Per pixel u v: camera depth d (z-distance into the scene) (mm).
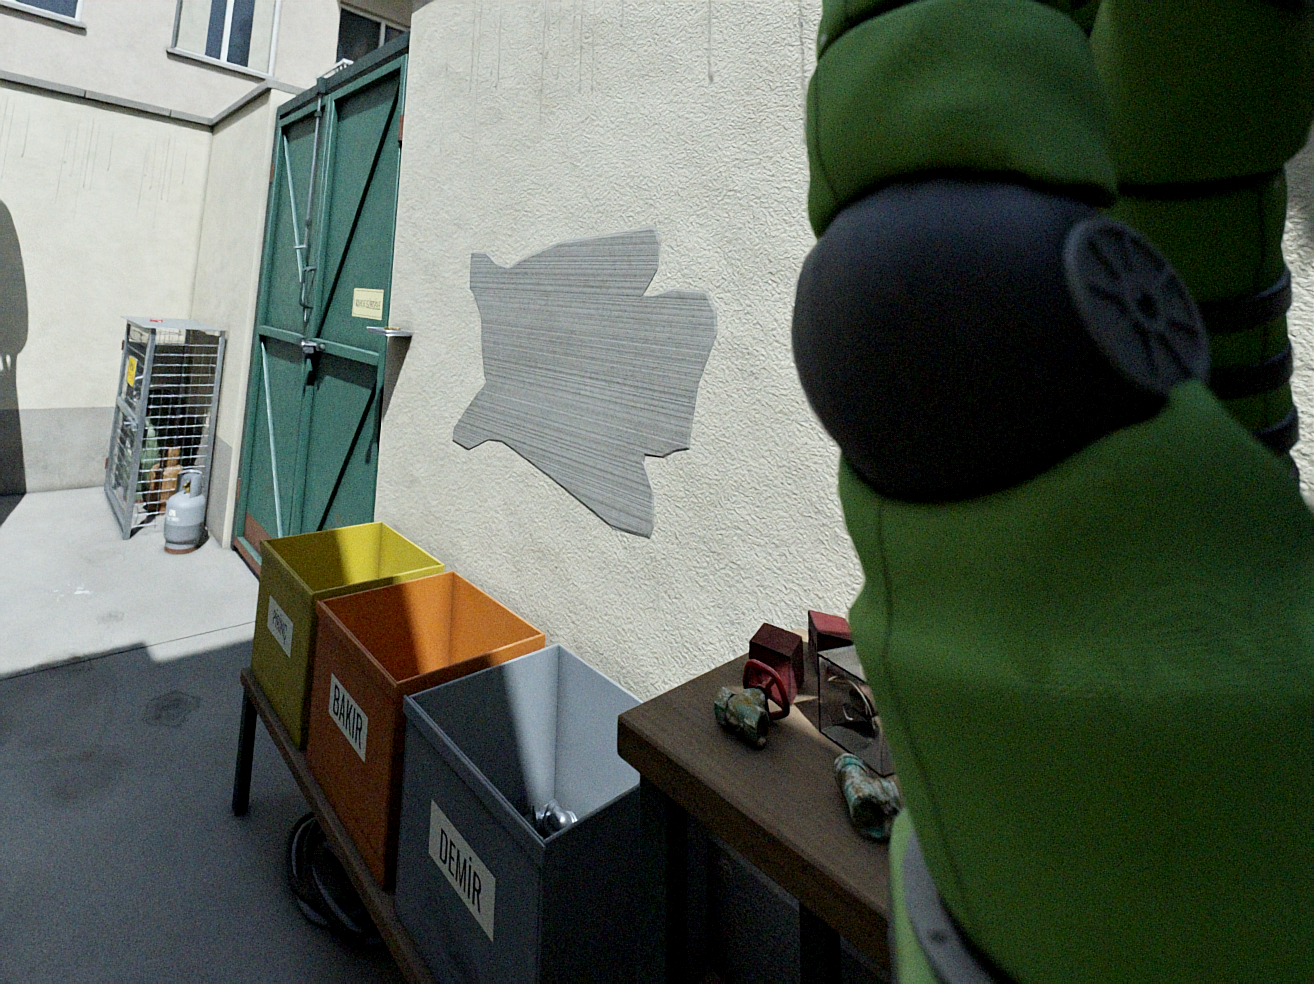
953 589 199
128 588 2814
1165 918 152
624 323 1387
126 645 2382
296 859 1523
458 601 1647
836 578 987
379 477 2135
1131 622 168
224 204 4209
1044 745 170
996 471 199
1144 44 299
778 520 1069
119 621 2542
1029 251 200
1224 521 169
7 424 3856
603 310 1440
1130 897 157
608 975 899
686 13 1367
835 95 280
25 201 4009
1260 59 273
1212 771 151
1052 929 169
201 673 2250
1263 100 278
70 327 4095
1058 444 189
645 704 766
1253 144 286
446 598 1662
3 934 1319
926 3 261
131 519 3351
